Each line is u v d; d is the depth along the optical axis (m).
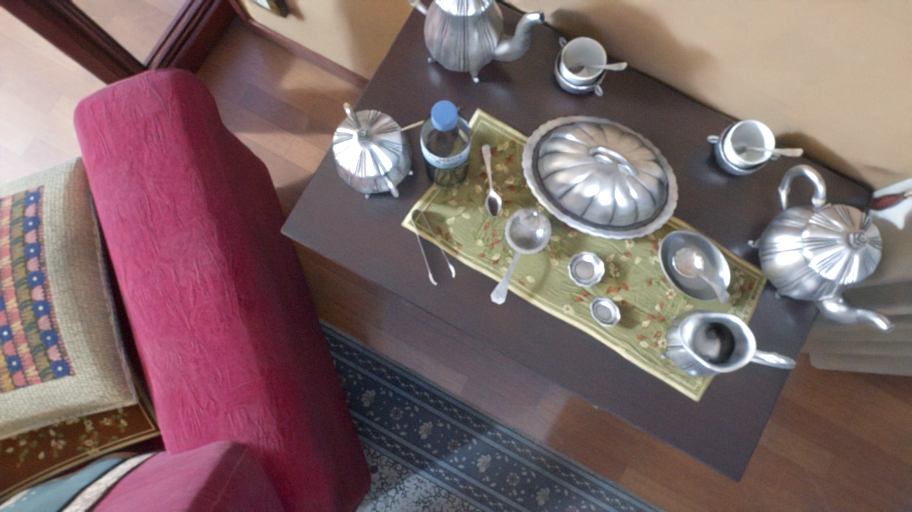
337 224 0.856
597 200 0.791
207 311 0.959
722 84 0.829
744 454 0.808
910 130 0.722
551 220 0.853
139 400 1.063
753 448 0.809
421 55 0.890
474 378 1.533
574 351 0.829
